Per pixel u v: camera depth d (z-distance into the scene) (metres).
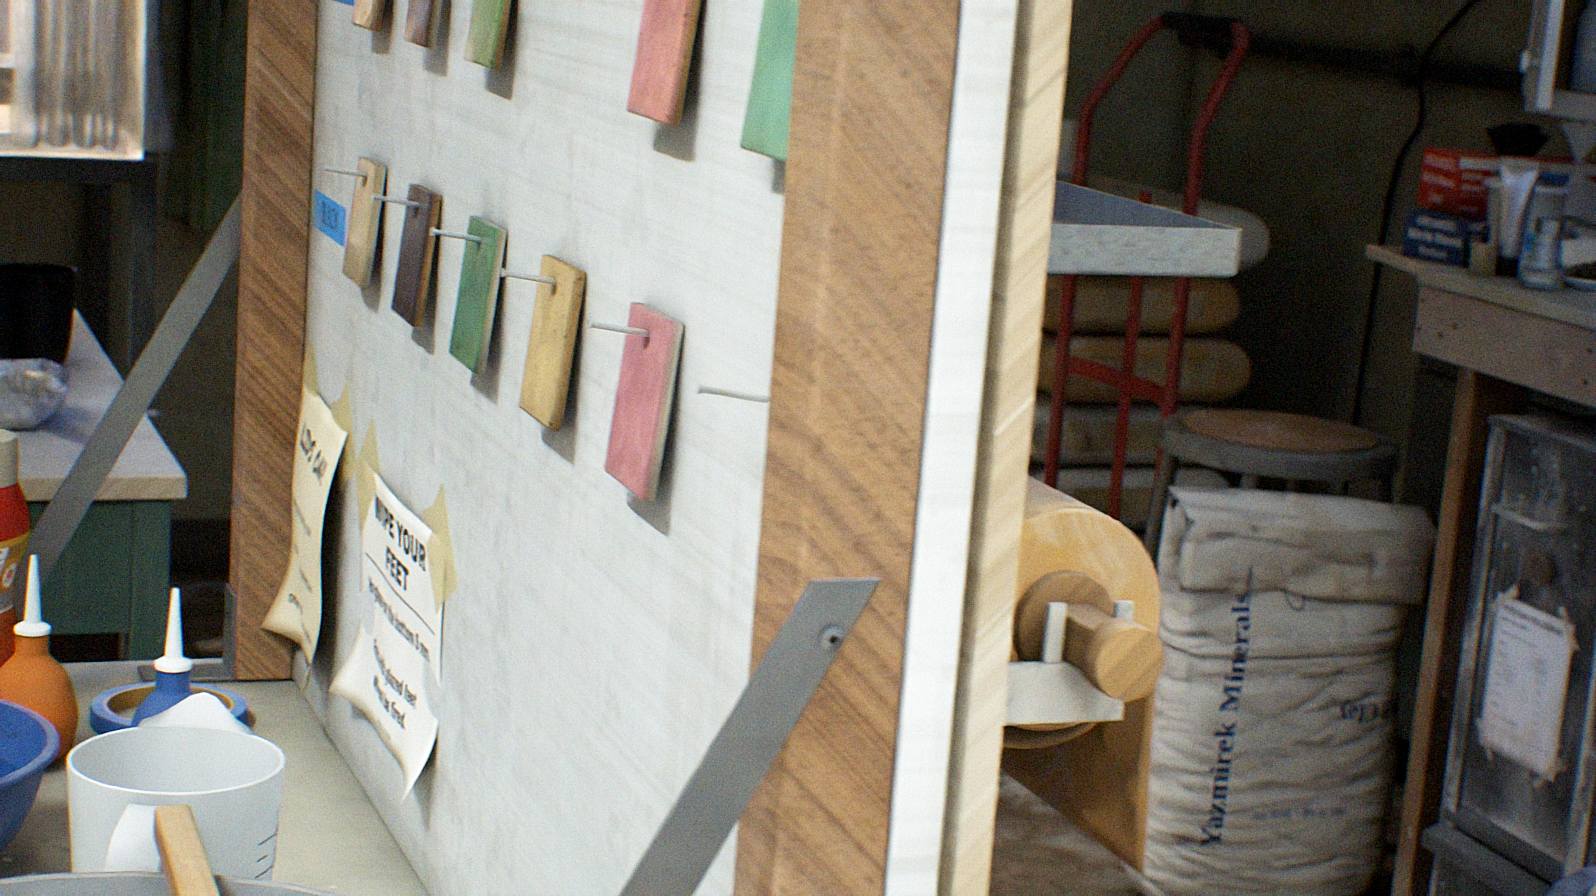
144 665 1.746
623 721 1.070
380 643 1.479
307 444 1.652
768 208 0.914
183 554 4.927
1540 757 3.097
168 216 4.787
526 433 1.204
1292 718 3.516
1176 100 5.501
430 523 1.369
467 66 1.303
